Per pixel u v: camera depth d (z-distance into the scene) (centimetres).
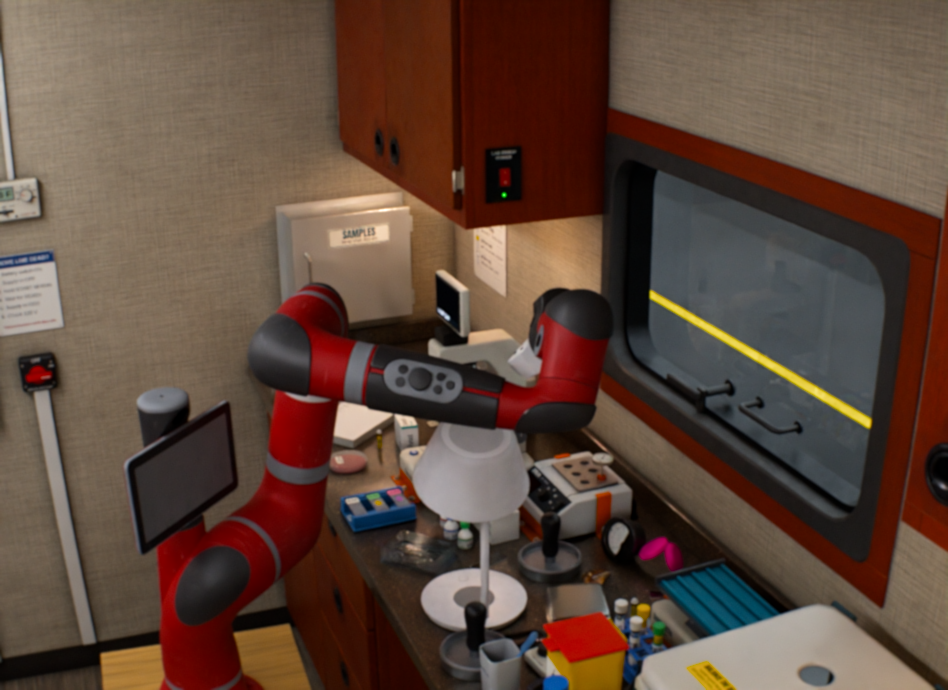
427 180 232.6
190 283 296.3
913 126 144.8
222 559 171.4
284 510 182.9
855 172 157.9
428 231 317.3
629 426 237.3
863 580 168.2
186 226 290.7
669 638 185.3
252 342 157.3
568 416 151.6
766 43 172.5
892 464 158.6
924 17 138.7
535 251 269.4
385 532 224.8
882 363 157.4
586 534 223.0
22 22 256.9
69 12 260.5
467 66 210.3
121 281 288.8
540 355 158.5
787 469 190.3
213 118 283.7
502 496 183.8
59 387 291.7
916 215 146.5
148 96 275.3
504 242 285.5
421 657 185.9
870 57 150.3
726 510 205.3
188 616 172.0
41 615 311.3
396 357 154.2
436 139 223.9
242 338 307.1
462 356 231.8
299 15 282.8
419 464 189.2
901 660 161.9
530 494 227.1
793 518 184.4
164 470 167.2
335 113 295.5
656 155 208.6
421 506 234.7
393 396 153.3
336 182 302.2
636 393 230.3
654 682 147.4
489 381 152.8
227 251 297.2
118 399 299.2
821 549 177.9
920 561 155.7
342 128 289.0
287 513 182.9
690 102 196.3
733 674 147.5
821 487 181.6
